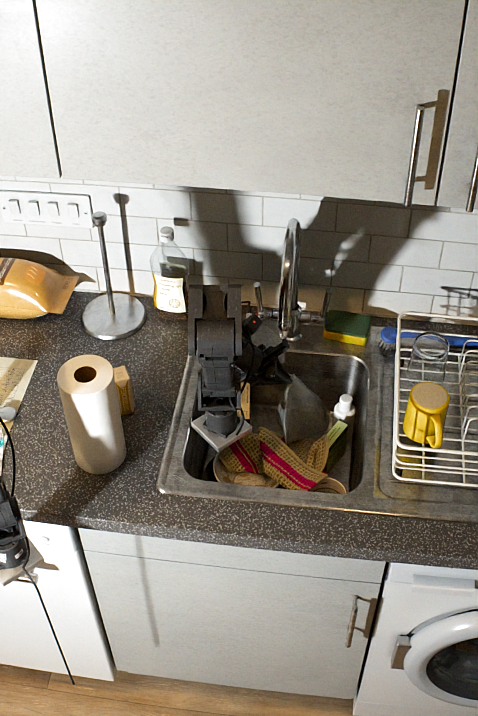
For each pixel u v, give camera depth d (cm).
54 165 141.6
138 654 209.8
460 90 123.3
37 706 226.2
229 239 189.5
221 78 127.0
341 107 127.9
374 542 157.8
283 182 138.6
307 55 122.7
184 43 123.7
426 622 184.6
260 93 128.0
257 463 187.3
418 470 169.6
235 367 168.1
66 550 175.1
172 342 193.5
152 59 126.1
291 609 183.9
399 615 182.0
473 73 121.1
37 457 171.2
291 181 138.3
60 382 154.5
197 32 122.2
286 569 172.6
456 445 173.8
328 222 183.0
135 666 215.2
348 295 196.4
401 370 188.1
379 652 195.2
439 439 165.1
